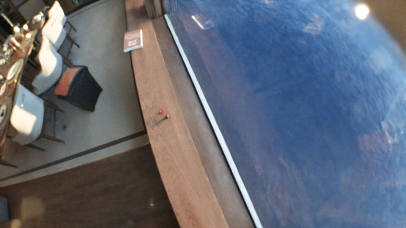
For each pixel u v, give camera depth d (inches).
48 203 41.52
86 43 82.67
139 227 43.81
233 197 27.08
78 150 54.57
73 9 101.19
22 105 31.51
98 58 76.57
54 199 43.14
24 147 50.99
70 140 56.11
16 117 29.00
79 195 46.28
